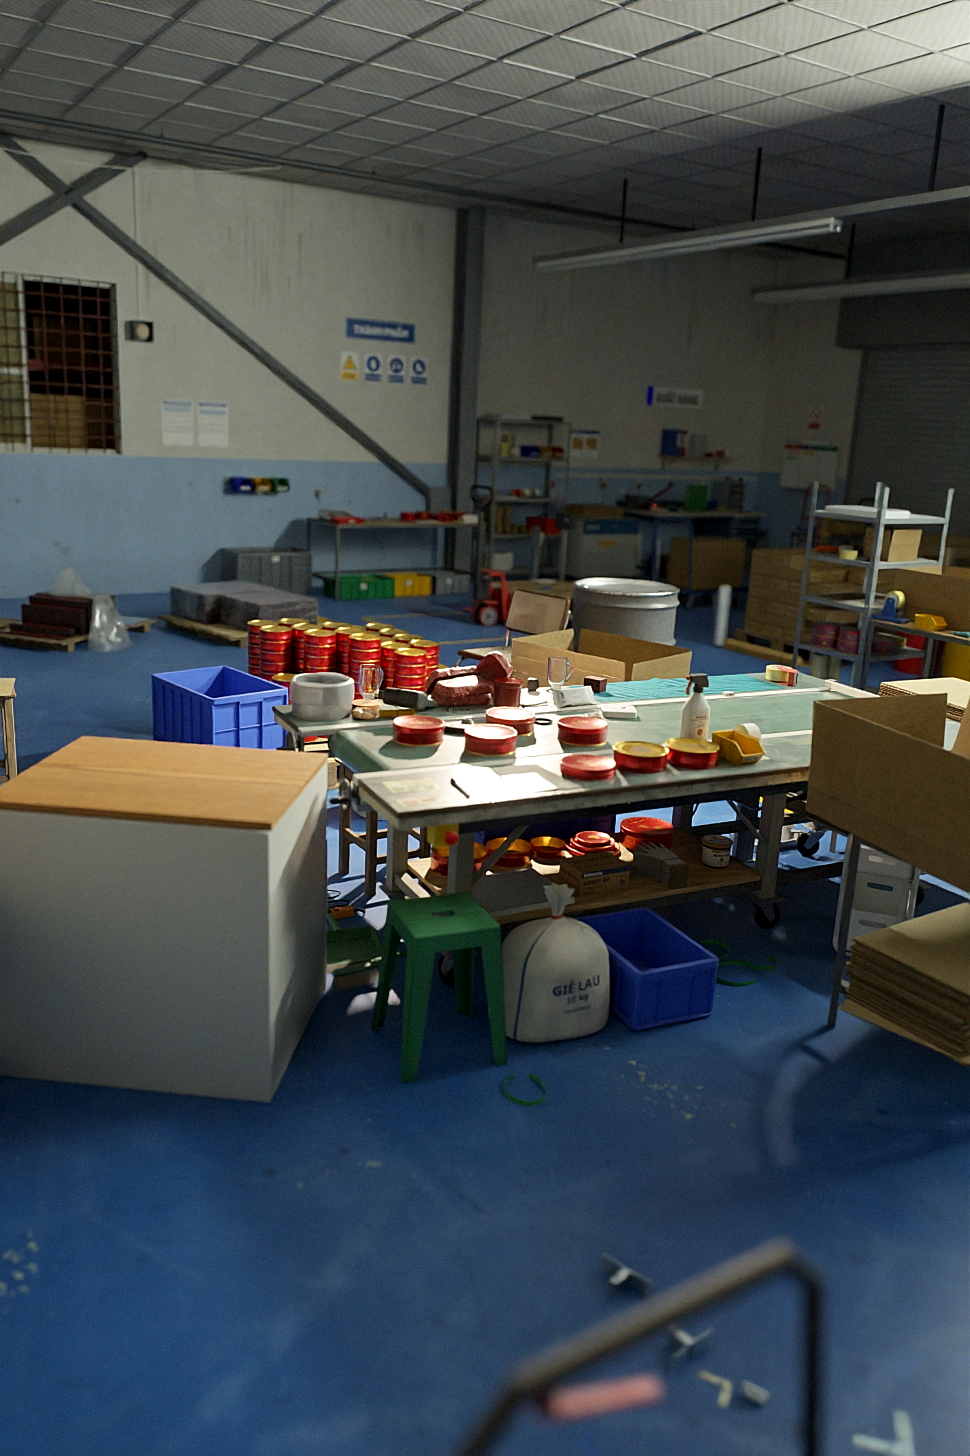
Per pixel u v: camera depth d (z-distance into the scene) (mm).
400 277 11649
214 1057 2986
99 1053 3018
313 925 3374
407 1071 3119
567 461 12810
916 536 7027
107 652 8339
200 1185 2674
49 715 6599
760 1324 2337
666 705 4352
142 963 2935
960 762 2909
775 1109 3084
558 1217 2624
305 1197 2650
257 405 11186
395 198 11416
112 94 8104
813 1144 2940
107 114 8671
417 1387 2145
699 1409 2127
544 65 7002
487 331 12331
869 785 3237
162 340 10560
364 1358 2206
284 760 3321
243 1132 2877
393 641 6119
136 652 8386
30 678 7452
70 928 2929
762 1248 2555
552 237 12472
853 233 11616
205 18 6431
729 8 5901
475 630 9916
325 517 11191
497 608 10279
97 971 2954
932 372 12508
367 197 11261
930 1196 2759
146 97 8124
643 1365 2221
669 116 7994
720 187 10228
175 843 2837
